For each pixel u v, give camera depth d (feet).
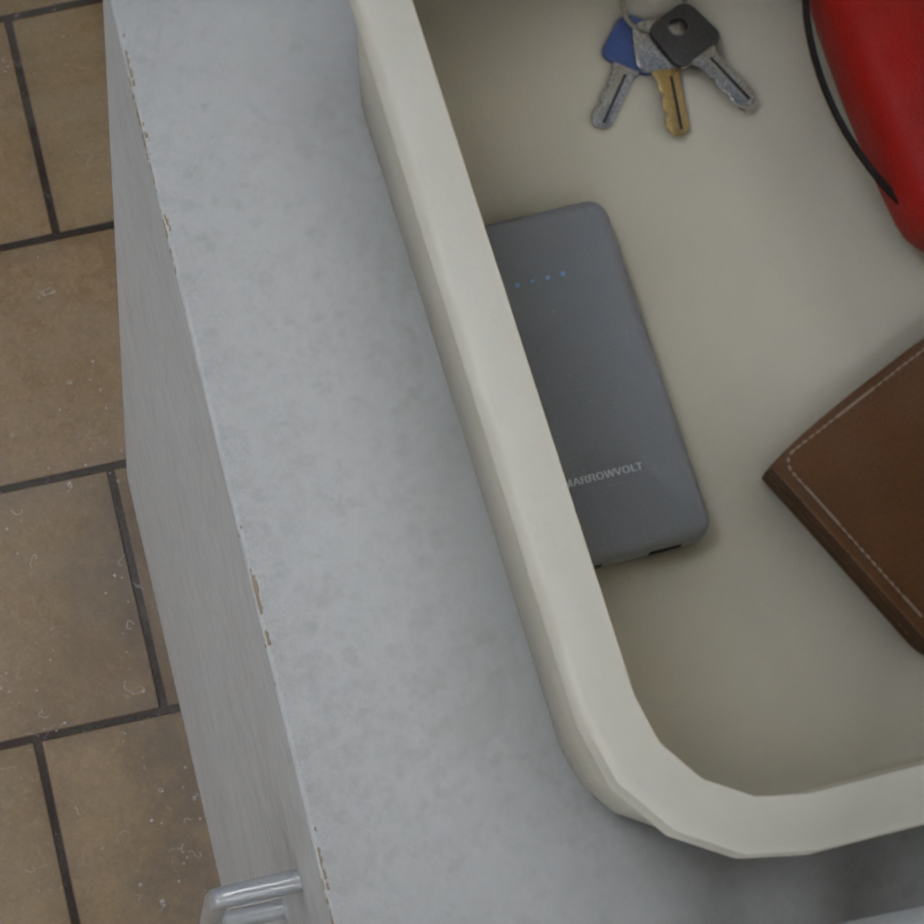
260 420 2.800
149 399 4.036
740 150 2.859
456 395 2.736
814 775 2.658
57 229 5.968
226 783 4.216
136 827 5.567
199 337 2.829
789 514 2.738
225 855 4.785
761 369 2.785
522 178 2.855
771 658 2.694
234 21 2.937
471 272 2.250
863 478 2.687
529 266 2.770
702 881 2.646
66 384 5.859
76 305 5.913
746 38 2.897
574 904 2.643
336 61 2.919
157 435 4.031
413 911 2.645
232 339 2.827
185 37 2.933
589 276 2.765
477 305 2.241
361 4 2.331
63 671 5.669
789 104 2.873
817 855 2.651
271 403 2.805
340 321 2.830
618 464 2.704
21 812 5.582
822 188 2.843
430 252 2.291
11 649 5.686
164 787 5.590
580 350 2.741
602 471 2.702
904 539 2.667
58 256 5.949
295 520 2.767
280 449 2.790
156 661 5.670
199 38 2.932
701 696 2.685
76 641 5.688
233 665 3.419
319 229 2.862
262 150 2.890
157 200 2.885
